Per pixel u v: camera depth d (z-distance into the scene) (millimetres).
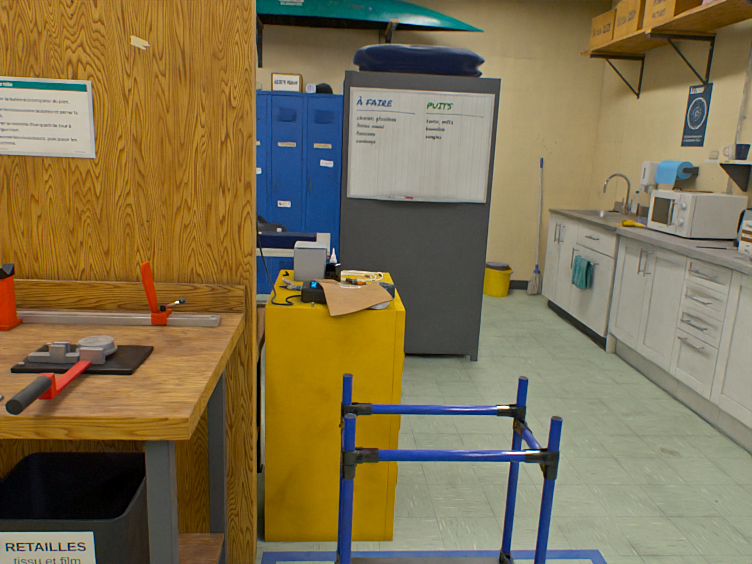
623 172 5318
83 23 1550
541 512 1501
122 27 1558
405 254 3805
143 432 1060
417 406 1696
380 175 3671
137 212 1666
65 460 1621
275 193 5331
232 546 1920
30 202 1641
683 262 3377
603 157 5719
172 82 1597
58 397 1117
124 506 1658
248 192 1674
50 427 1046
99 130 1611
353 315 1930
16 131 1595
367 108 3577
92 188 1644
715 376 3073
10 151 1605
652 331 3696
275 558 2013
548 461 1459
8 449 1796
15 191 1632
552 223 5337
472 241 3815
